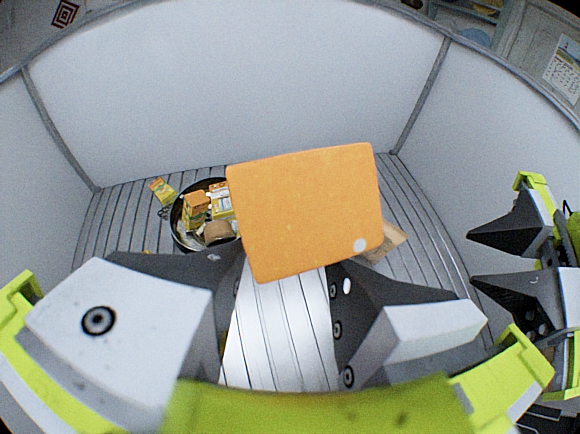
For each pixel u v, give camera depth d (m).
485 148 0.402
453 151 0.525
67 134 0.345
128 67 0.309
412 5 0.622
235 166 0.057
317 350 0.387
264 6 0.301
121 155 0.499
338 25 0.365
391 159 0.798
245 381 0.322
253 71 0.437
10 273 0.134
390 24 0.362
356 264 0.082
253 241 0.061
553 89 0.269
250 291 0.444
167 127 0.492
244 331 0.388
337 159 0.064
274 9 0.311
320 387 0.326
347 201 0.067
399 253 0.544
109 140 0.440
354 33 0.386
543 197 0.081
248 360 0.352
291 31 0.366
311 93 0.529
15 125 0.146
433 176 0.635
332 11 0.331
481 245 0.456
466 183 0.497
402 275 0.496
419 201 0.675
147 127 0.466
